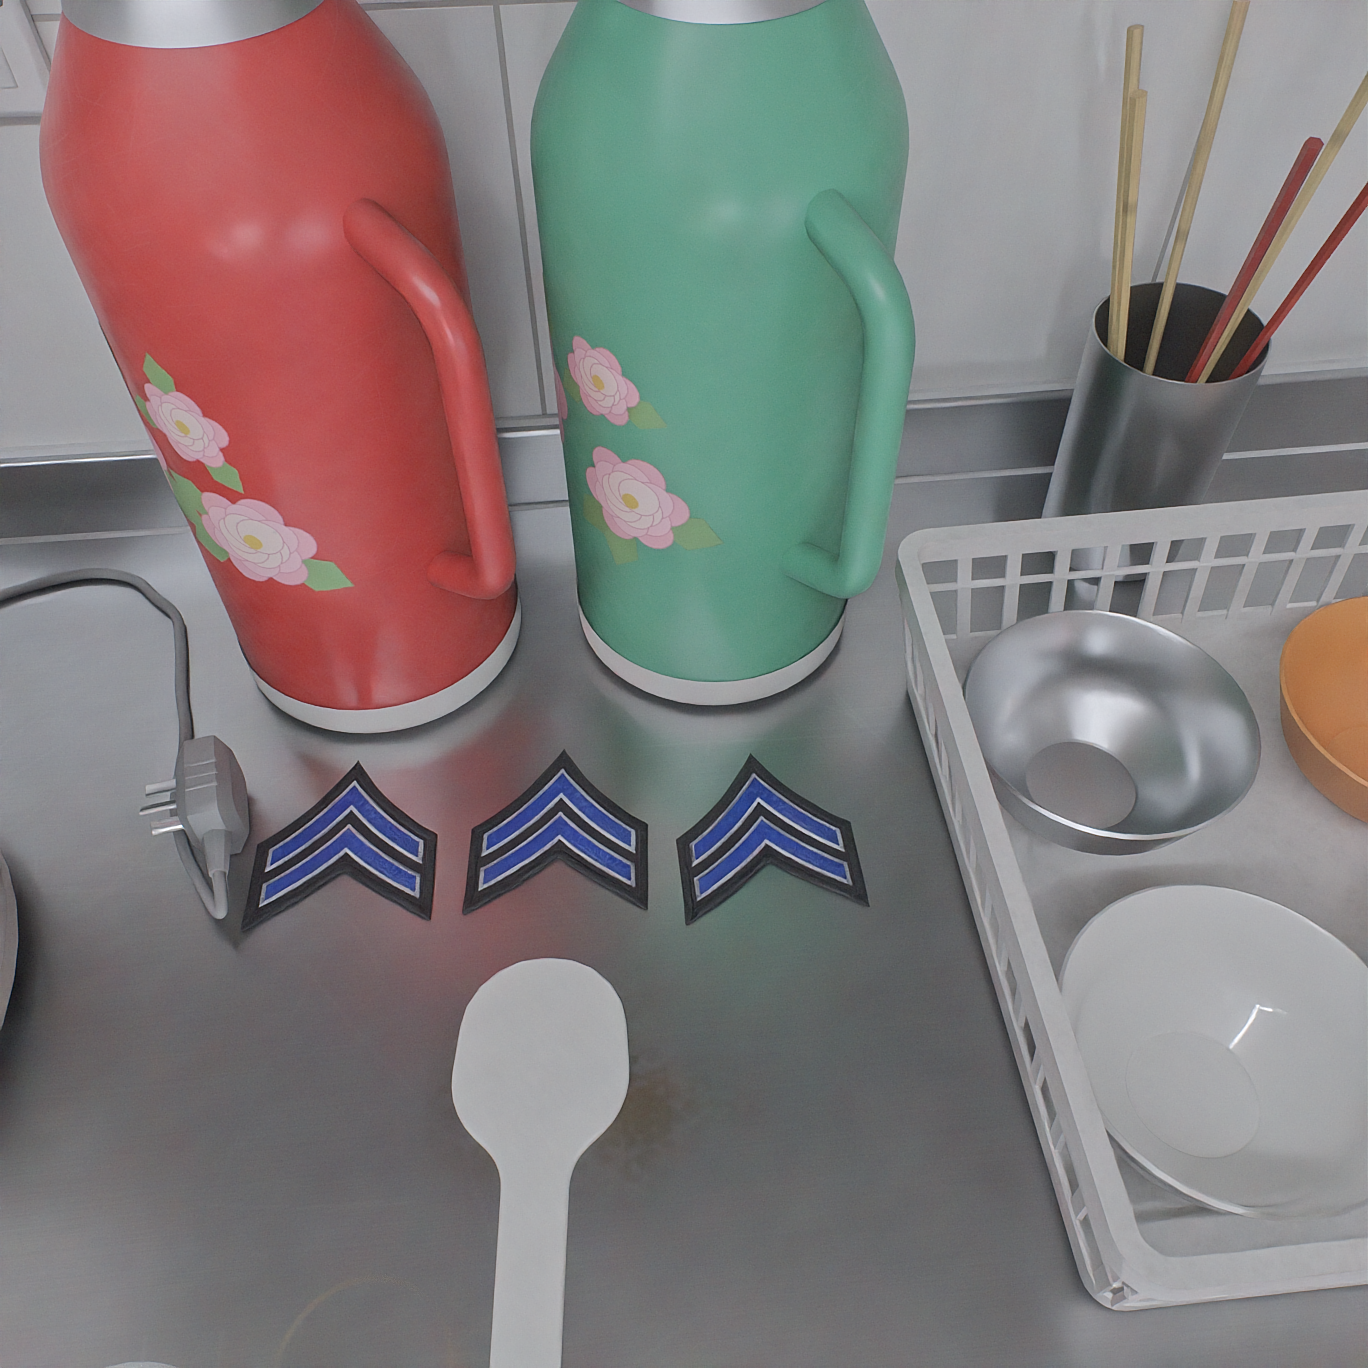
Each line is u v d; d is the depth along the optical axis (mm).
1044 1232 442
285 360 420
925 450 674
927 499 678
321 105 386
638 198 399
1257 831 542
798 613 553
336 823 548
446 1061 482
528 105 523
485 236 565
